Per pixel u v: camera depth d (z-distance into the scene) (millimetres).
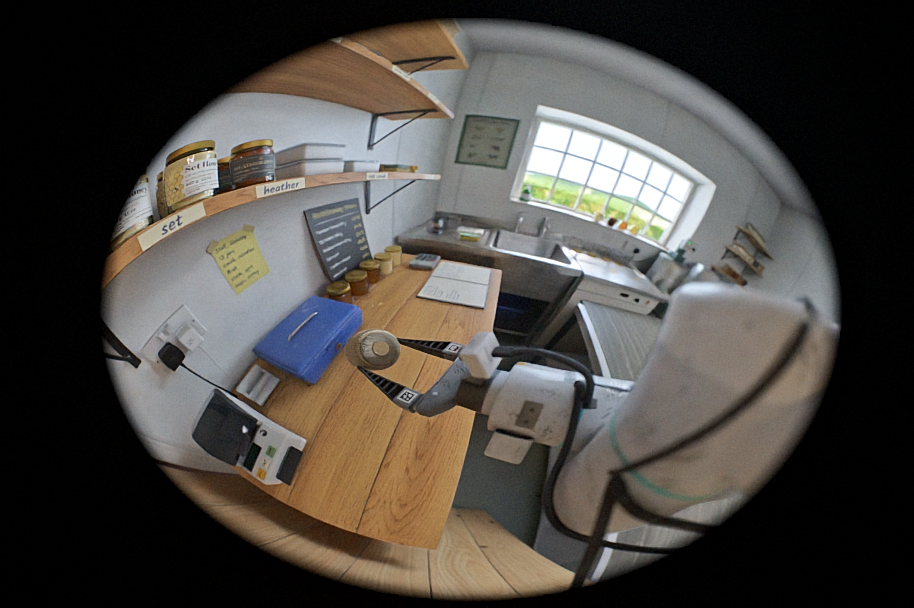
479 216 1333
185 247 117
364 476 213
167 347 92
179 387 107
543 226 1256
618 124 566
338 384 360
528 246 1357
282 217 318
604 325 765
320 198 401
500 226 1359
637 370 574
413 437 302
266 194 125
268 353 295
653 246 1175
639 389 68
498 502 581
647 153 771
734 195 530
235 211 191
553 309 1220
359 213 581
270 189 126
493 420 157
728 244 876
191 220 55
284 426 243
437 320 573
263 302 352
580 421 130
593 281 964
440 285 705
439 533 132
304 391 323
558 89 453
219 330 233
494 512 524
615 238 1245
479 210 1302
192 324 160
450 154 993
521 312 1413
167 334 100
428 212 1242
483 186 1157
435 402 187
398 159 619
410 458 265
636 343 698
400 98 223
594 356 638
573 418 127
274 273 365
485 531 280
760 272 730
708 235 924
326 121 220
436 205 1310
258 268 310
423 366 442
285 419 257
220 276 217
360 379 383
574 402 137
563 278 987
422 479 233
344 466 220
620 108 444
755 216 512
